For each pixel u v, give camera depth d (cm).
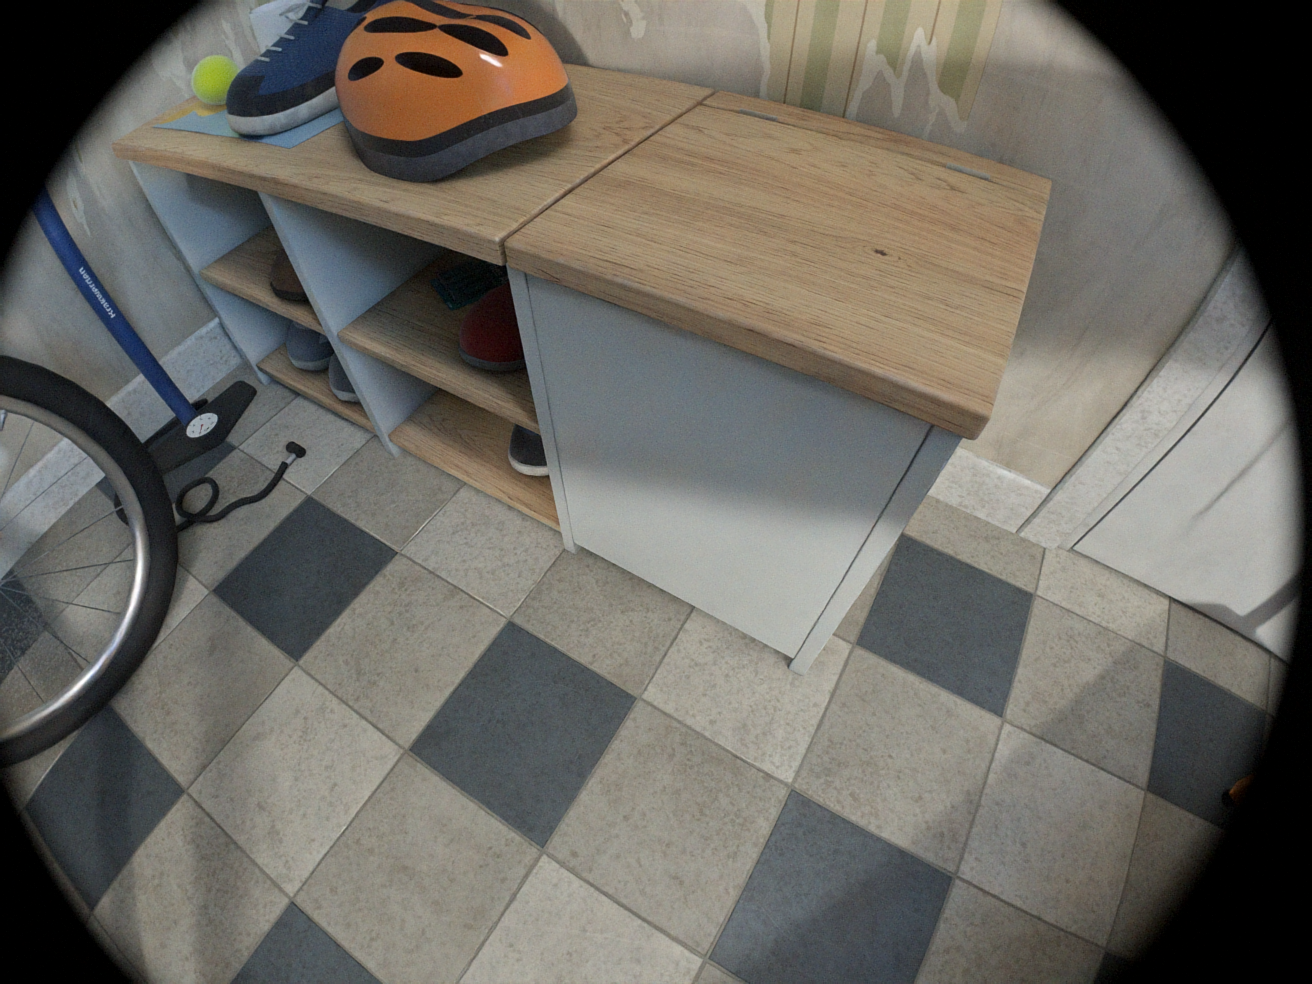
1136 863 56.9
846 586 53.0
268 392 102.4
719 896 58.4
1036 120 47.1
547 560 81.5
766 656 73.1
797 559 54.0
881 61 50.8
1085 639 72.8
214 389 103.6
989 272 39.8
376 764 66.4
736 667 72.4
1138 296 52.6
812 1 49.7
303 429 96.8
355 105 46.2
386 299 76.2
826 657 72.8
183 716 69.4
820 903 57.6
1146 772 62.7
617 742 67.6
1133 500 68.7
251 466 92.6
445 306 74.8
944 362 34.3
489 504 87.2
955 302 37.6
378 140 46.9
